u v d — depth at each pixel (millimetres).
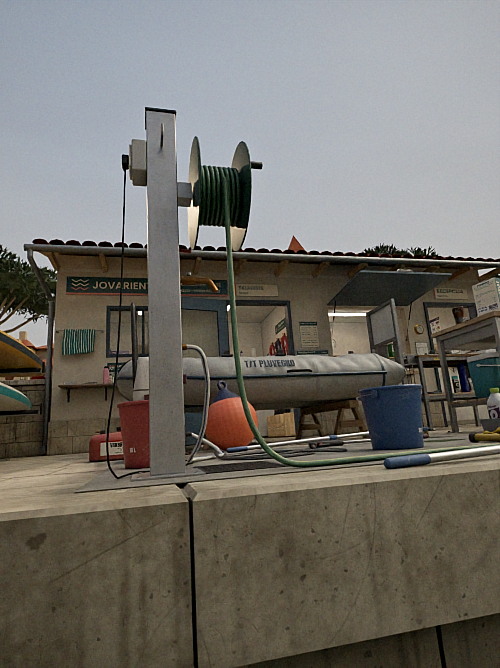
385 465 1021
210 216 1428
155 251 1329
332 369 3460
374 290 6268
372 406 1748
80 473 1623
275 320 8285
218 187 1383
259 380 3289
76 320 5761
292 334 6438
